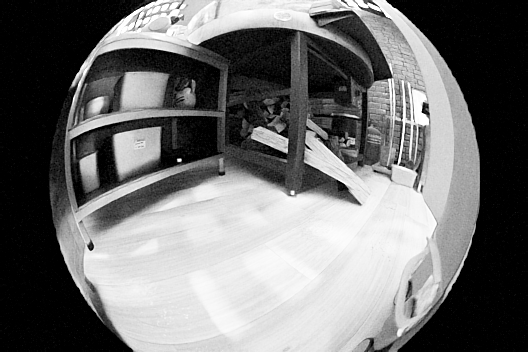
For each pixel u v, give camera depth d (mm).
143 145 536
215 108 1013
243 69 1197
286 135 1061
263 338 182
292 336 184
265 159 915
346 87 951
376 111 1748
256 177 1111
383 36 951
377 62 738
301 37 528
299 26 485
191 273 333
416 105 1126
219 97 948
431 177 131
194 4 1056
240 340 172
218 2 434
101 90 378
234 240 488
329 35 513
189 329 171
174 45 437
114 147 386
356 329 159
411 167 1153
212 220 587
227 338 173
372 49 578
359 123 2043
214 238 487
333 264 383
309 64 979
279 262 404
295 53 575
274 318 234
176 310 210
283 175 1180
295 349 147
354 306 230
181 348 105
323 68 1006
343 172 705
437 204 98
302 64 587
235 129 1295
